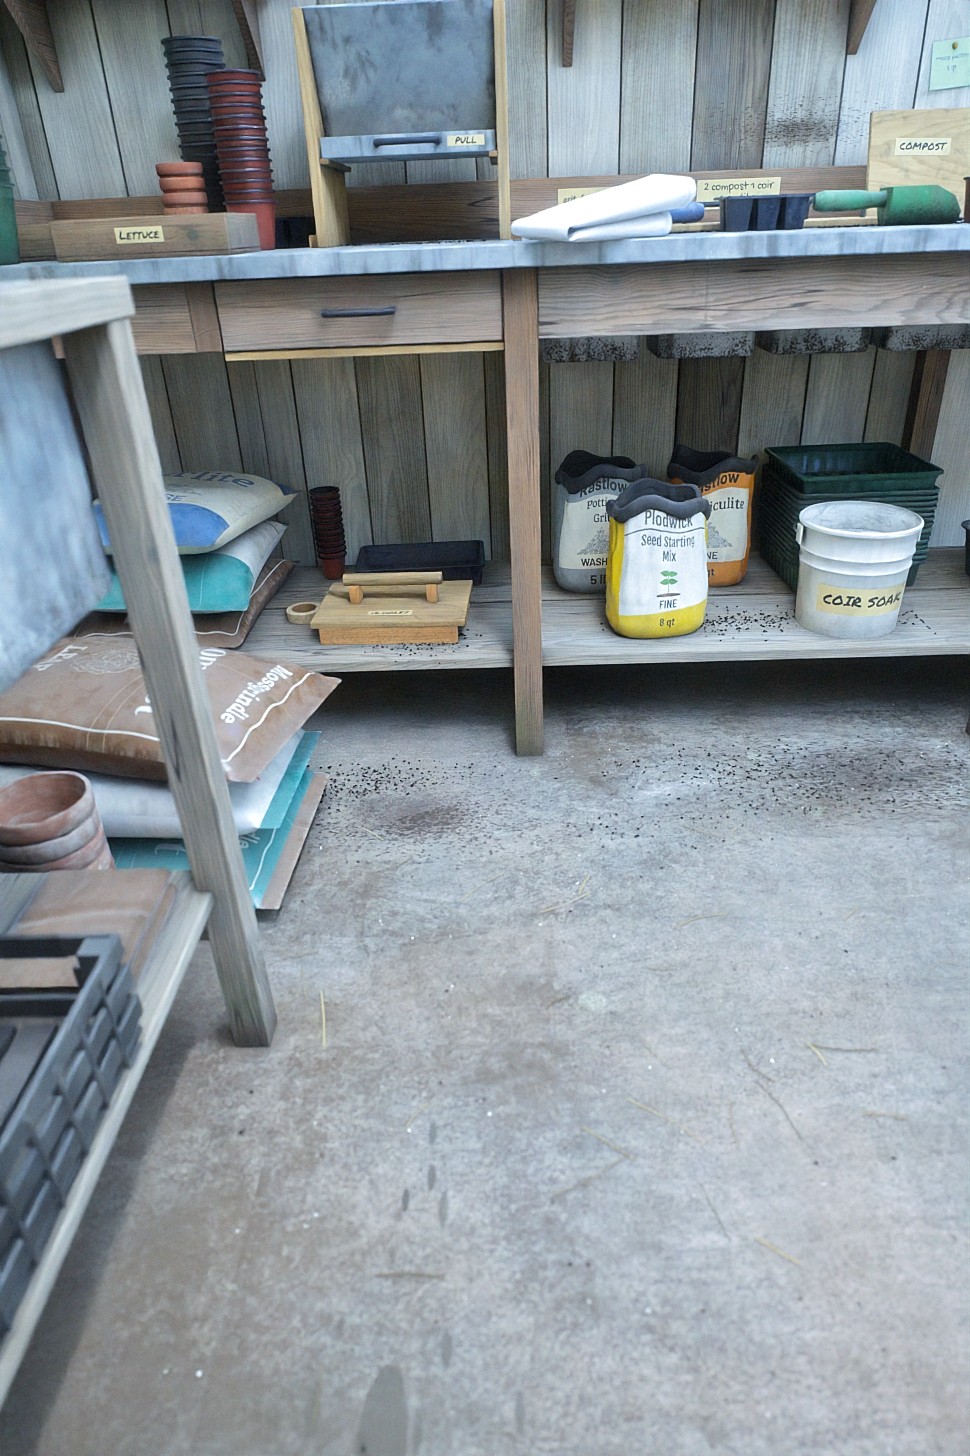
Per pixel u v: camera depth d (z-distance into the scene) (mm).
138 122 1750
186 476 1806
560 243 1270
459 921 1320
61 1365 814
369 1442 755
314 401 1999
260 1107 1051
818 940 1257
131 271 1293
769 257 1310
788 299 1337
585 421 2013
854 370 1954
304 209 1784
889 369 1952
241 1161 991
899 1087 1042
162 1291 869
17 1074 781
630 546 1595
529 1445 749
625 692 1934
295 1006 1187
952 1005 1146
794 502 1788
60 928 907
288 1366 809
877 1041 1101
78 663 1370
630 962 1234
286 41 1685
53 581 730
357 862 1451
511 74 1706
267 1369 807
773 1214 915
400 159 1589
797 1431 750
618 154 1779
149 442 801
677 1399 774
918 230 1256
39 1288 633
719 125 1740
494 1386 789
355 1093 1062
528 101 1727
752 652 1625
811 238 1263
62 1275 886
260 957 1096
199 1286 872
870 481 1753
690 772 1648
